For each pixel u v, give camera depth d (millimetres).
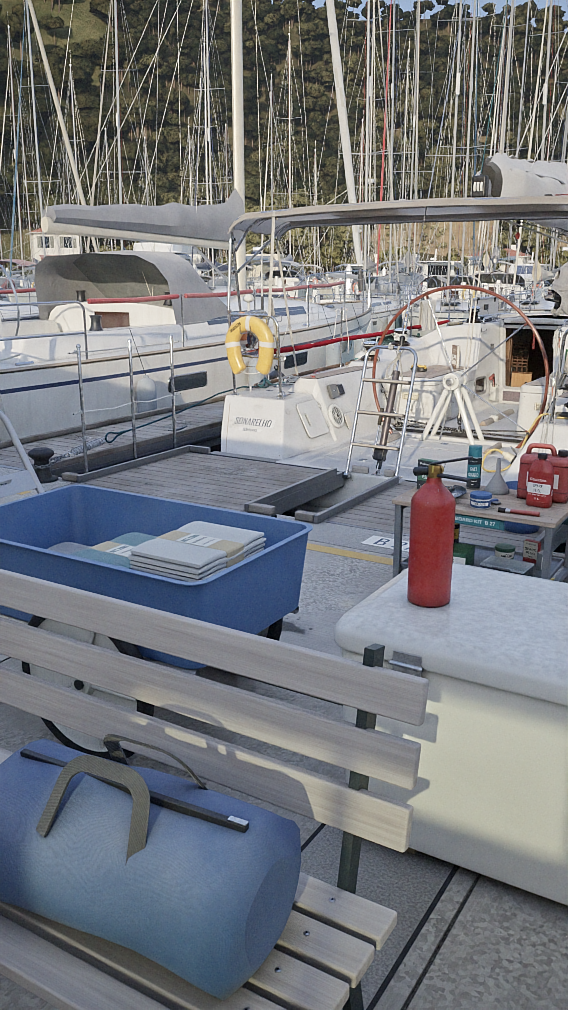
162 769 2483
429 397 7969
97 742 2493
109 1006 1145
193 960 1109
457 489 3786
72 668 1651
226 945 1098
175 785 1296
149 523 3065
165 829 1185
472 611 2076
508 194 7149
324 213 6744
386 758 1312
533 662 1810
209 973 1100
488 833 1960
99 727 1619
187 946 1107
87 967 1209
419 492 2059
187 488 5714
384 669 1323
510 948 1822
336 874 2048
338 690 1352
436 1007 1675
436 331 9128
